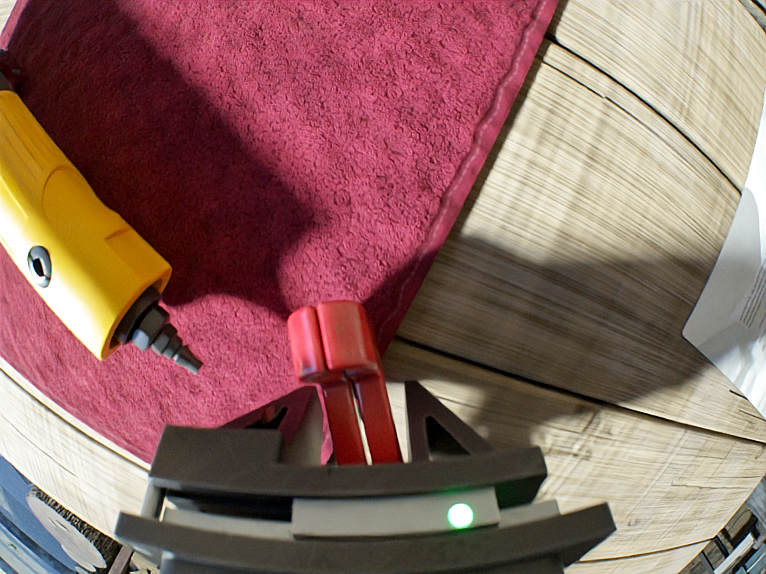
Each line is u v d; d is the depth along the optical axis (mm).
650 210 124
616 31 103
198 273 125
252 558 54
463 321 136
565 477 162
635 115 113
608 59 107
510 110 114
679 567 229
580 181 121
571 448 156
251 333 131
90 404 143
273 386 137
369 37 103
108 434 148
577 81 110
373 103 110
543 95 112
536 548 53
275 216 120
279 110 110
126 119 107
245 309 129
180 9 96
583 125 115
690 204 123
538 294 133
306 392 118
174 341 108
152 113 107
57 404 144
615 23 102
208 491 67
